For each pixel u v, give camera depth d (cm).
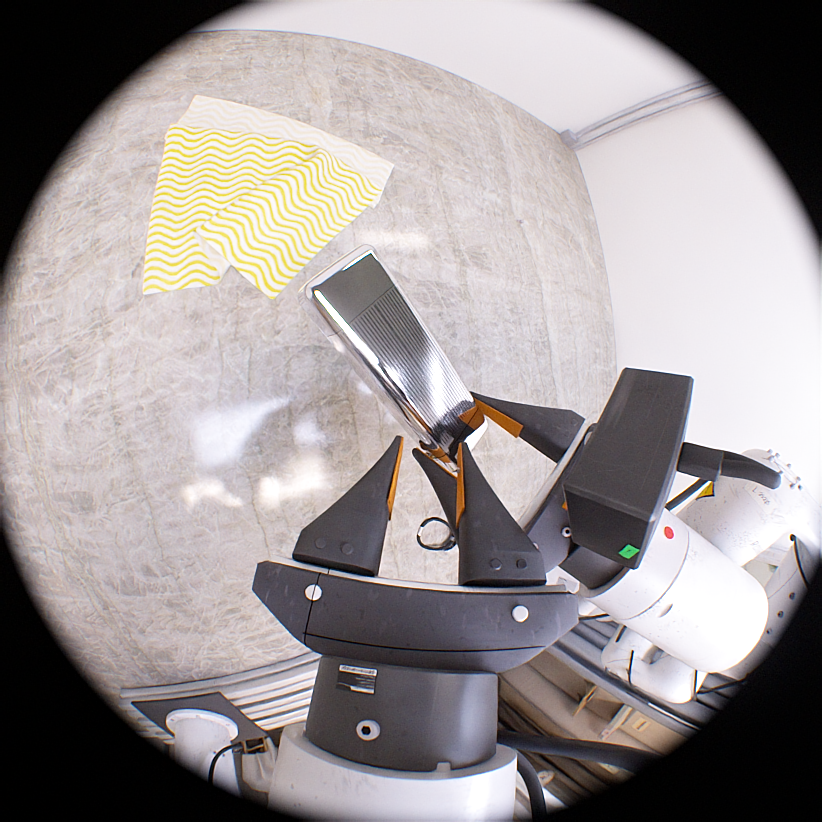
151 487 23.9
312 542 10.1
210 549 27.6
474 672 5.9
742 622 6.4
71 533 17.2
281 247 29.5
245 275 27.8
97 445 20.2
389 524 40.1
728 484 12.5
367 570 9.8
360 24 23.2
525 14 20.0
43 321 14.7
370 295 14.4
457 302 43.0
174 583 24.7
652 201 50.5
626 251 62.6
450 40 28.8
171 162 20.1
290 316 31.3
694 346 52.8
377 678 5.4
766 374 36.4
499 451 50.2
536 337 53.3
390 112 33.7
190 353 25.8
